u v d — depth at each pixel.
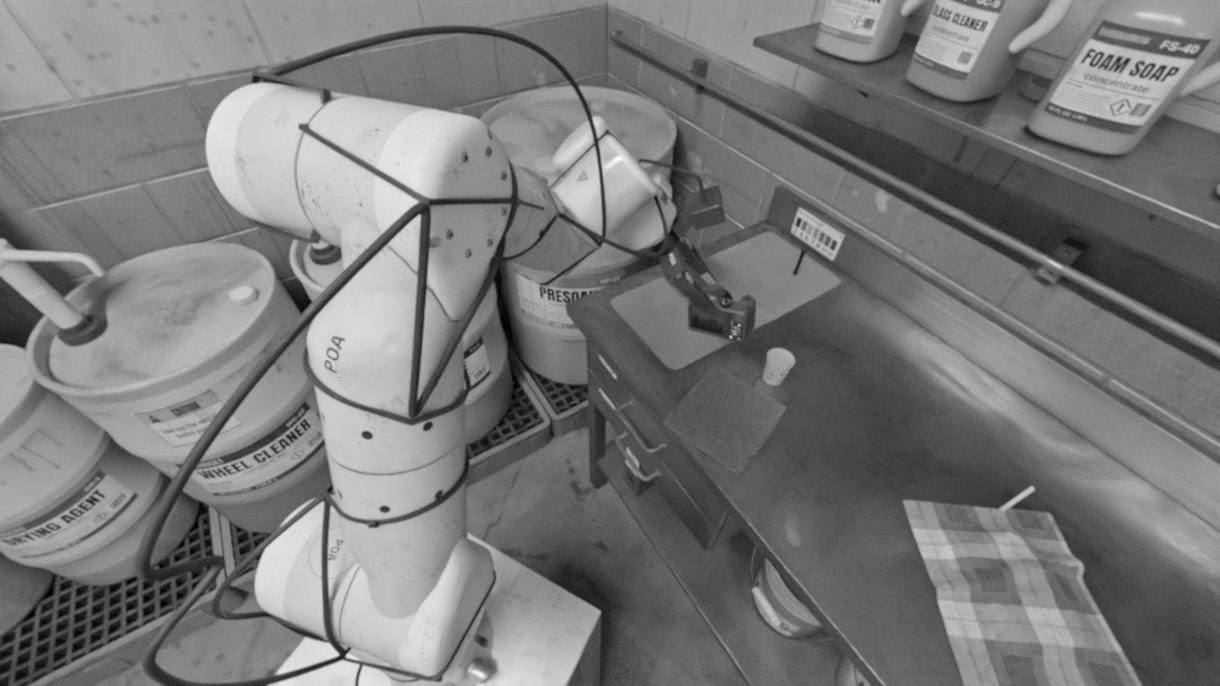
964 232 0.980
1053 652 0.680
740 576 1.388
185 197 1.358
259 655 1.455
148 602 1.417
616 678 1.420
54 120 1.133
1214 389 0.763
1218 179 0.579
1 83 1.056
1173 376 0.798
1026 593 0.726
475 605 0.494
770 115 1.207
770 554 0.790
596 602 1.552
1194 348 0.764
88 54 1.096
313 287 1.199
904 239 1.090
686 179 1.650
